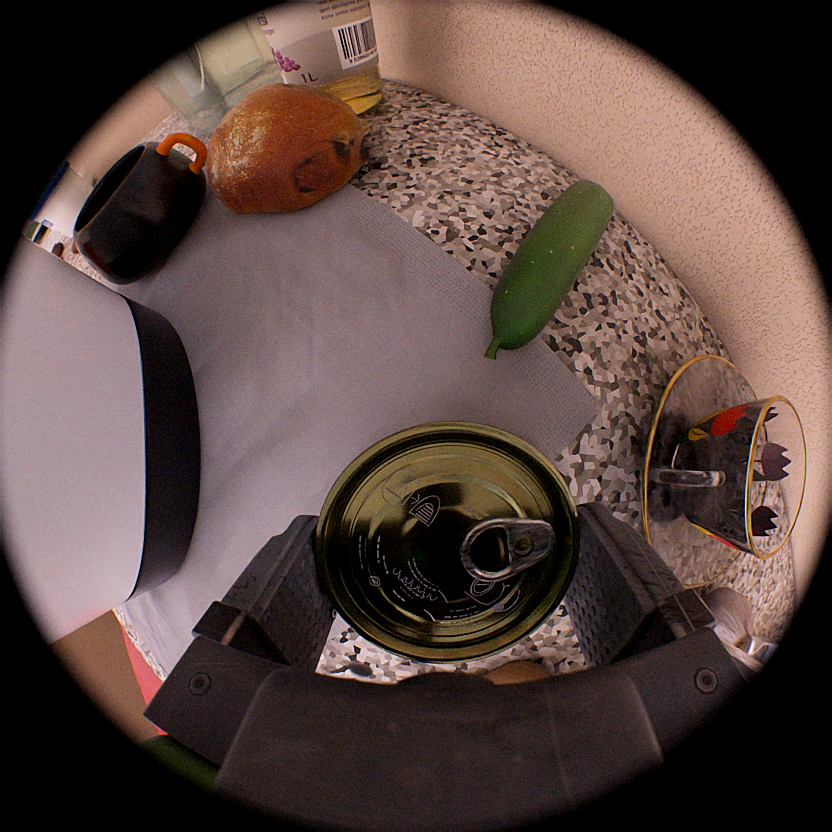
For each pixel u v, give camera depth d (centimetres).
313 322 12.3
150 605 11.6
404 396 11.7
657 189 9.3
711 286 10.2
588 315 11.6
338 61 8.6
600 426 11.1
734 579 9.2
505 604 7.2
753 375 10.1
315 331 12.2
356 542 7.7
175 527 10.0
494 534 7.4
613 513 10.7
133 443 7.7
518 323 9.5
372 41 8.2
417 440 7.6
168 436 9.7
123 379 7.5
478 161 12.8
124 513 6.9
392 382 11.7
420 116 13.6
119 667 37.2
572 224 8.7
